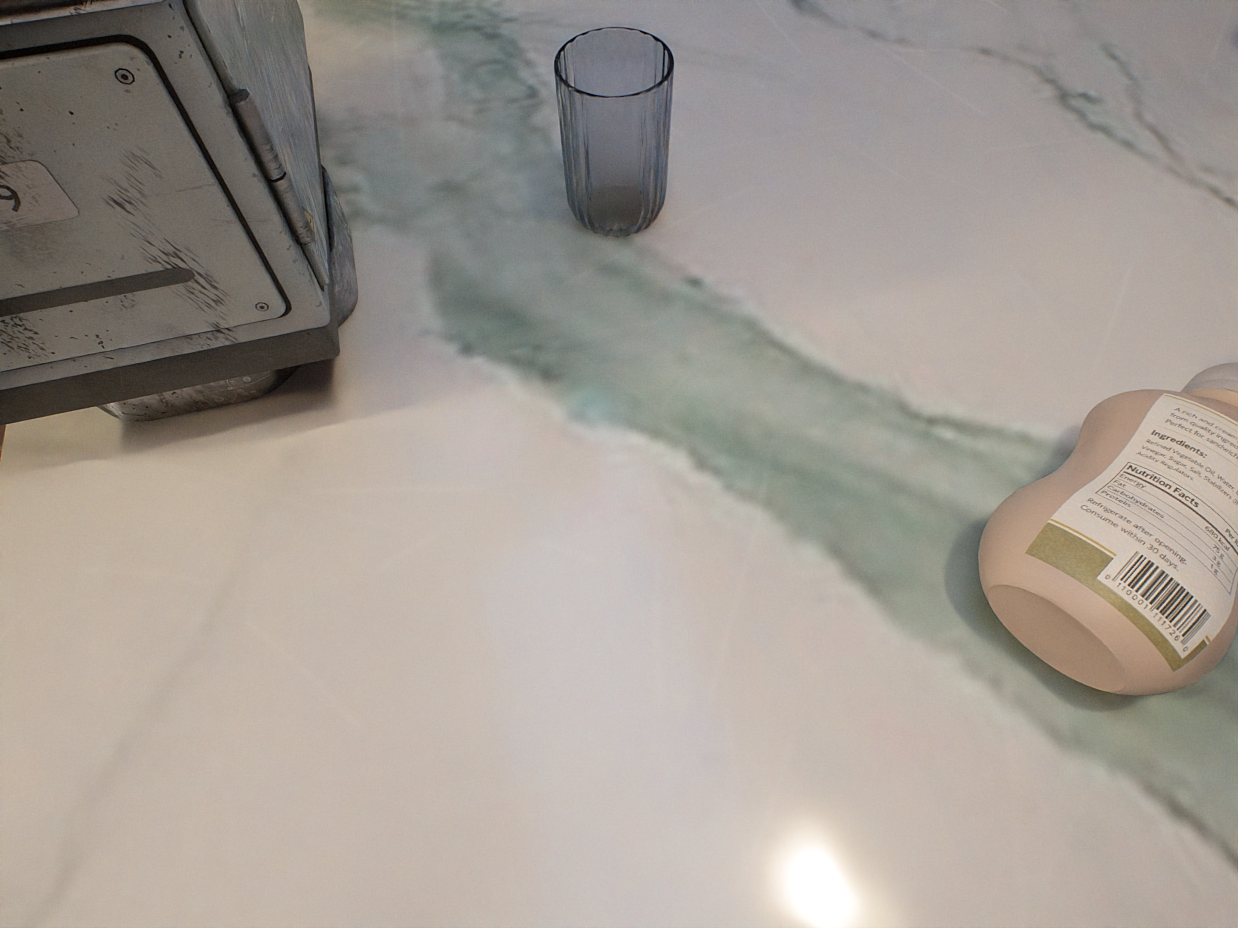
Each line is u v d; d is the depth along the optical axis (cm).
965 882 31.4
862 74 58.0
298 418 43.6
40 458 42.7
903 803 32.9
